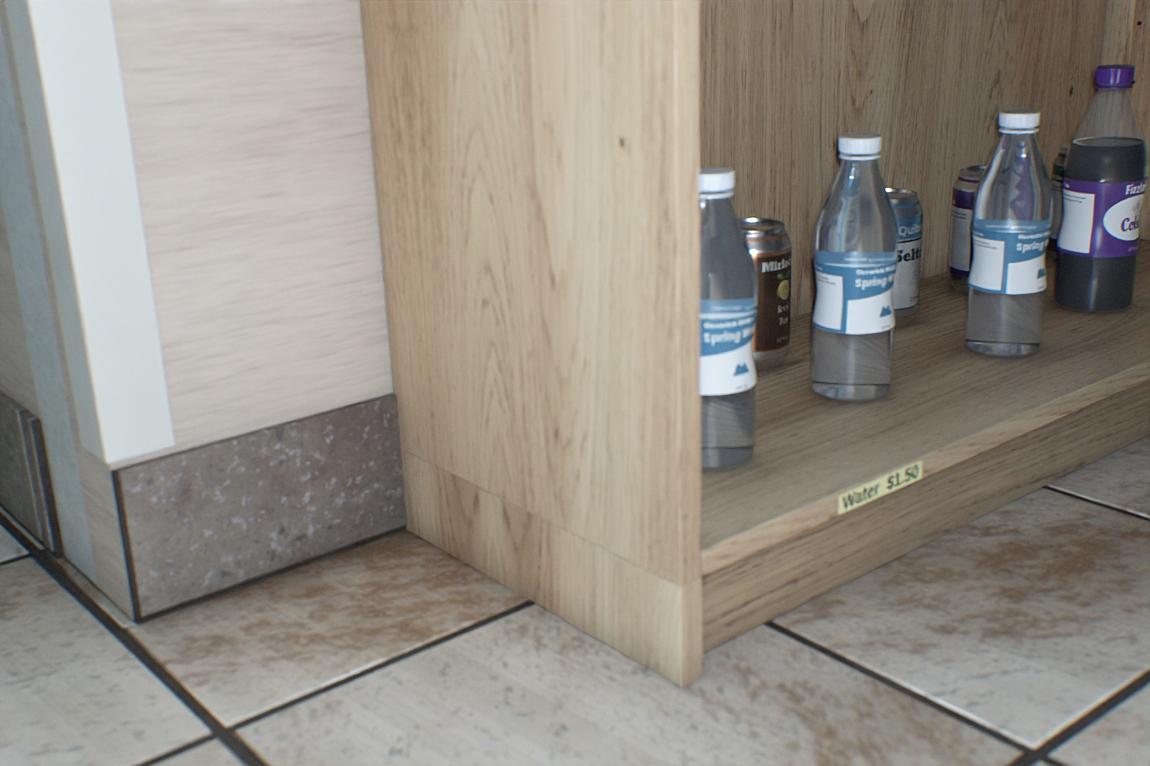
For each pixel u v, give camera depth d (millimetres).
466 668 838
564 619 891
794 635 866
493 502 928
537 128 790
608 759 740
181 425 902
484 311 881
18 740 781
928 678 808
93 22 803
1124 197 1199
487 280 869
